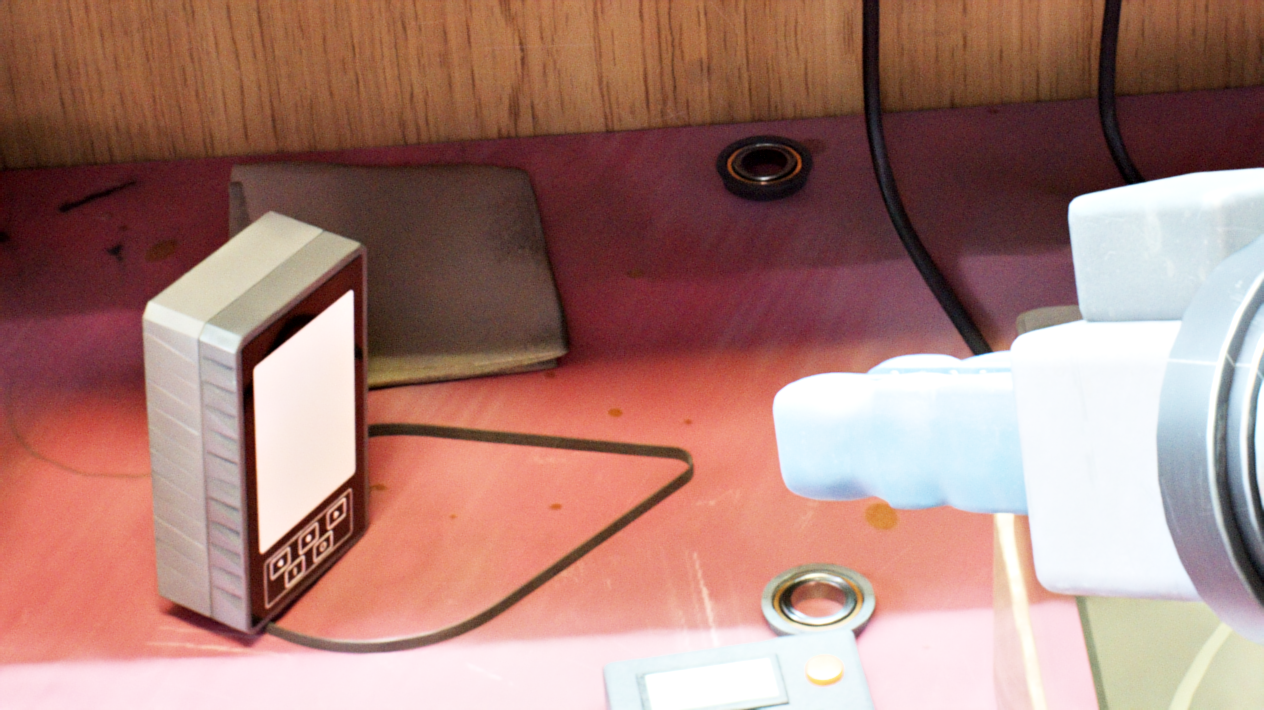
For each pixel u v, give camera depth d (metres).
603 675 0.951
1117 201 0.532
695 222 1.175
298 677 0.977
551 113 1.226
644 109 1.227
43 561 1.027
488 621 0.996
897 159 1.203
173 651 0.988
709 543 1.024
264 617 0.988
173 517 0.975
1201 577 0.502
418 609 1.002
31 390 1.105
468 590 1.009
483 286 1.130
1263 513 0.492
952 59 1.223
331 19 1.200
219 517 0.965
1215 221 0.514
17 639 0.995
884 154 1.155
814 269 1.147
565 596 1.005
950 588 0.999
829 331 1.116
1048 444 0.532
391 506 1.046
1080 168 1.192
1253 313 0.501
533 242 1.152
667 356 1.108
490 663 0.979
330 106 1.219
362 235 1.145
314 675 0.977
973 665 0.969
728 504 1.040
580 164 1.210
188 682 0.976
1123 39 1.223
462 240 1.142
